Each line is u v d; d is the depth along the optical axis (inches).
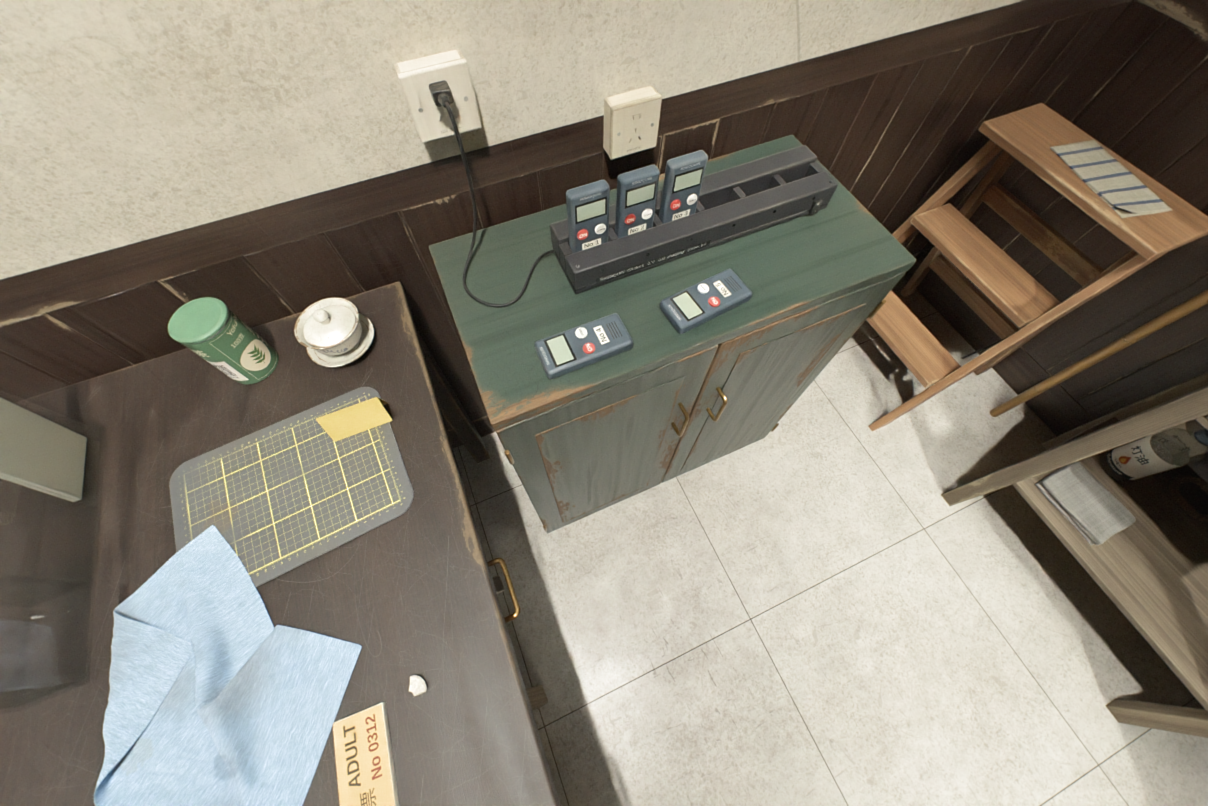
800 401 62.13
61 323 26.47
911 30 33.83
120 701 21.01
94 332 27.65
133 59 18.89
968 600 50.85
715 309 26.96
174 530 24.64
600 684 47.40
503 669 21.73
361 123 24.21
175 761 20.15
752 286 28.71
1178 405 33.27
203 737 20.53
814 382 63.46
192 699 21.18
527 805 19.46
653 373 27.49
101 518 25.04
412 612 22.86
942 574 52.09
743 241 30.45
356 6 20.33
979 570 52.26
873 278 29.17
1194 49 38.95
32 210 21.61
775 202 29.32
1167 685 47.14
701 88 30.71
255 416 27.80
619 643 49.09
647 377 27.61
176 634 22.41
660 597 51.13
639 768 44.25
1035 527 54.41
